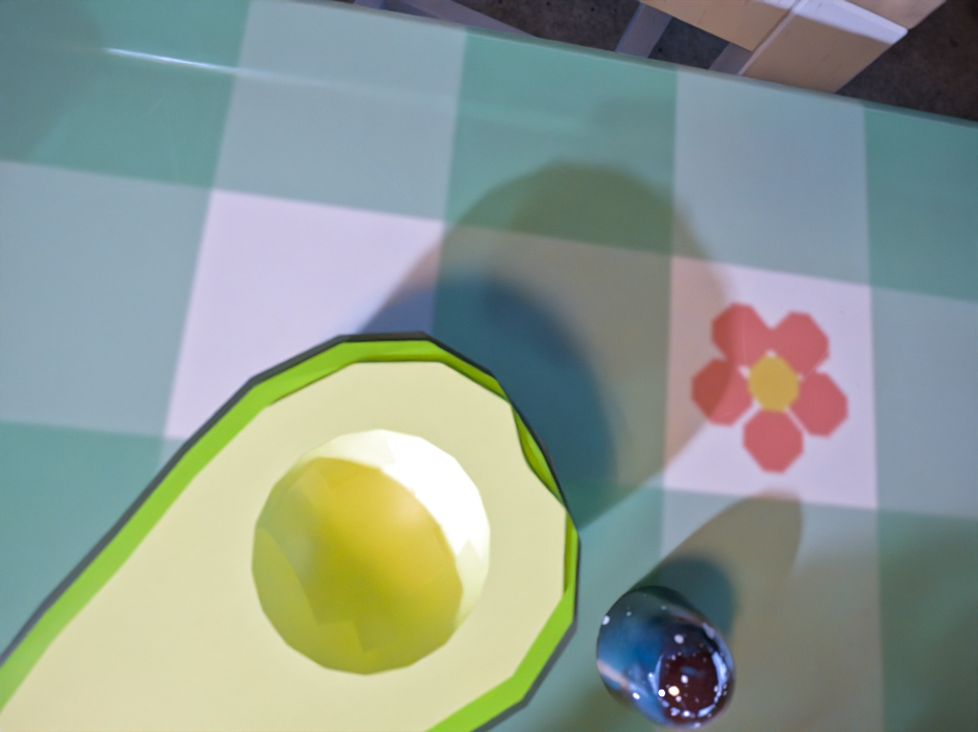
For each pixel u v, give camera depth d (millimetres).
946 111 1118
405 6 854
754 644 140
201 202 141
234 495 98
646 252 154
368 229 145
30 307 132
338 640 103
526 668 100
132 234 138
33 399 129
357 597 111
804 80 242
